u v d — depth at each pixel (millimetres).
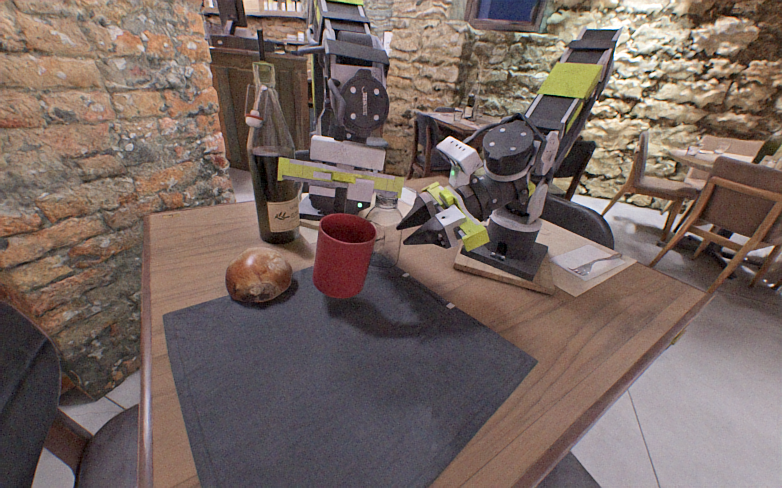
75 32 799
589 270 609
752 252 2704
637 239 2737
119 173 977
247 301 446
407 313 469
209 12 5146
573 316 497
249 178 3254
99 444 588
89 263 965
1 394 426
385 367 381
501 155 384
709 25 2733
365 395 346
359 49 362
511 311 495
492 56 3395
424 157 2796
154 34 966
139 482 260
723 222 1983
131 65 932
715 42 2755
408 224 496
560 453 310
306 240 636
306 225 680
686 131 3090
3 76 708
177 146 1130
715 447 1153
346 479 274
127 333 1138
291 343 401
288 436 301
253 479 268
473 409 342
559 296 541
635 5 2842
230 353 379
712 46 2769
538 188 513
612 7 2931
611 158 3431
